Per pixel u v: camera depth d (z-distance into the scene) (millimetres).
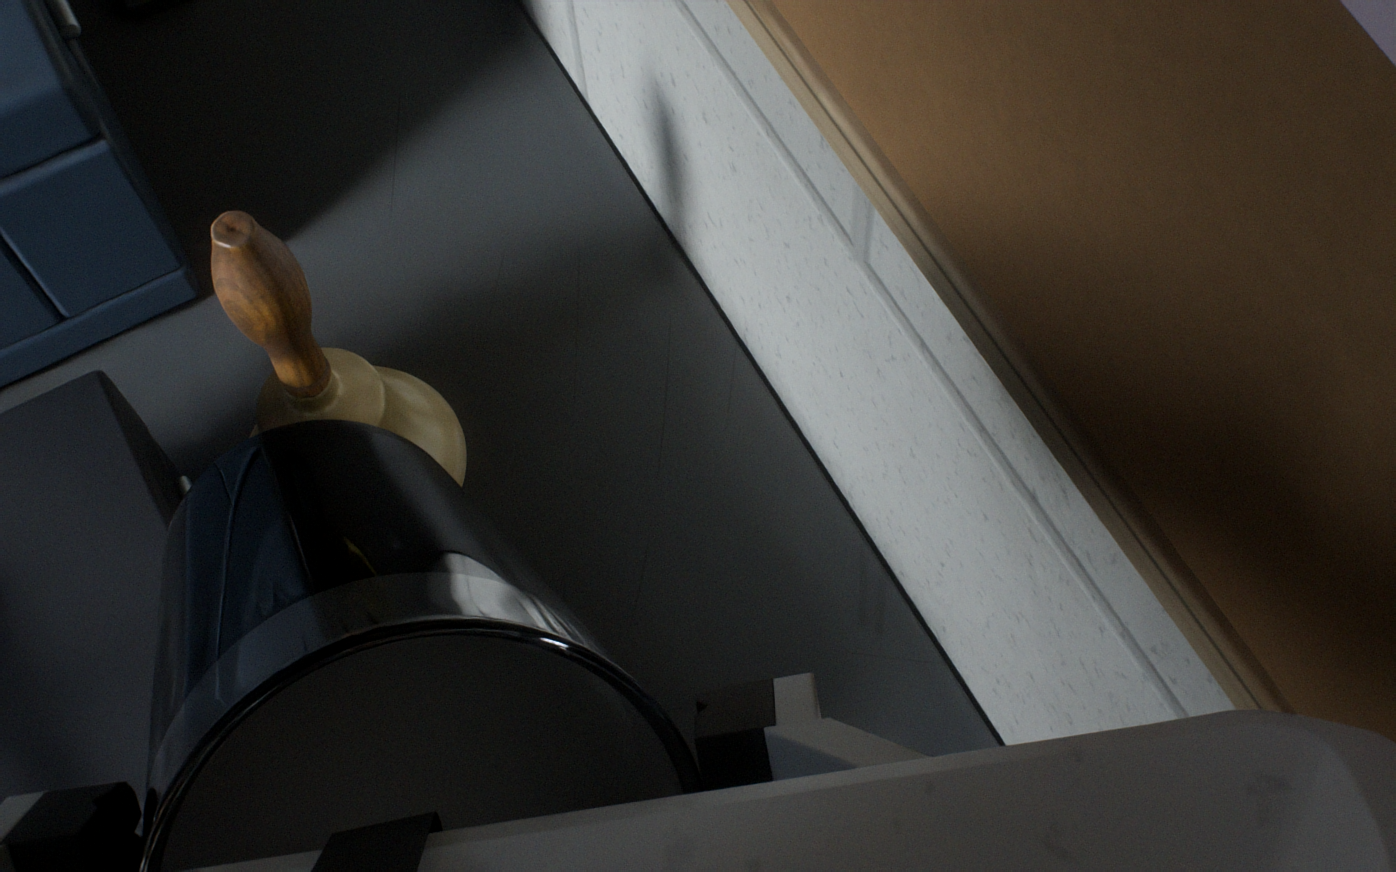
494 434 620
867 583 591
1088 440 347
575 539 601
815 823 146
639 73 589
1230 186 255
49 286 592
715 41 492
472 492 611
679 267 649
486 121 681
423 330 640
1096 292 314
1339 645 293
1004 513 456
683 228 638
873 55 358
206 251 659
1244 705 332
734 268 596
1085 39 274
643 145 634
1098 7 265
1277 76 231
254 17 708
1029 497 432
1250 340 271
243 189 671
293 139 681
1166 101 260
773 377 620
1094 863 132
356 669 208
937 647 588
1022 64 298
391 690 210
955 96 330
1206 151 257
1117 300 308
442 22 704
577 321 640
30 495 498
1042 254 328
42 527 494
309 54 699
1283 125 235
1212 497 311
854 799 149
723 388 625
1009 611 493
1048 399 352
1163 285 289
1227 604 327
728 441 616
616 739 221
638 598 591
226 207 667
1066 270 322
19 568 488
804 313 542
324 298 648
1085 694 466
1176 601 338
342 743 210
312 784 209
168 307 634
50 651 477
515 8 706
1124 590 403
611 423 621
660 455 615
